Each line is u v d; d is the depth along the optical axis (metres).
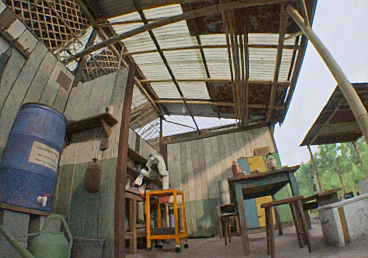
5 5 1.200
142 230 2.580
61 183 1.565
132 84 1.943
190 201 4.370
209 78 3.943
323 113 4.095
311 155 5.604
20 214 0.868
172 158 4.993
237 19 2.237
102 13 2.891
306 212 2.342
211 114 5.540
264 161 3.925
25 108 1.190
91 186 1.282
